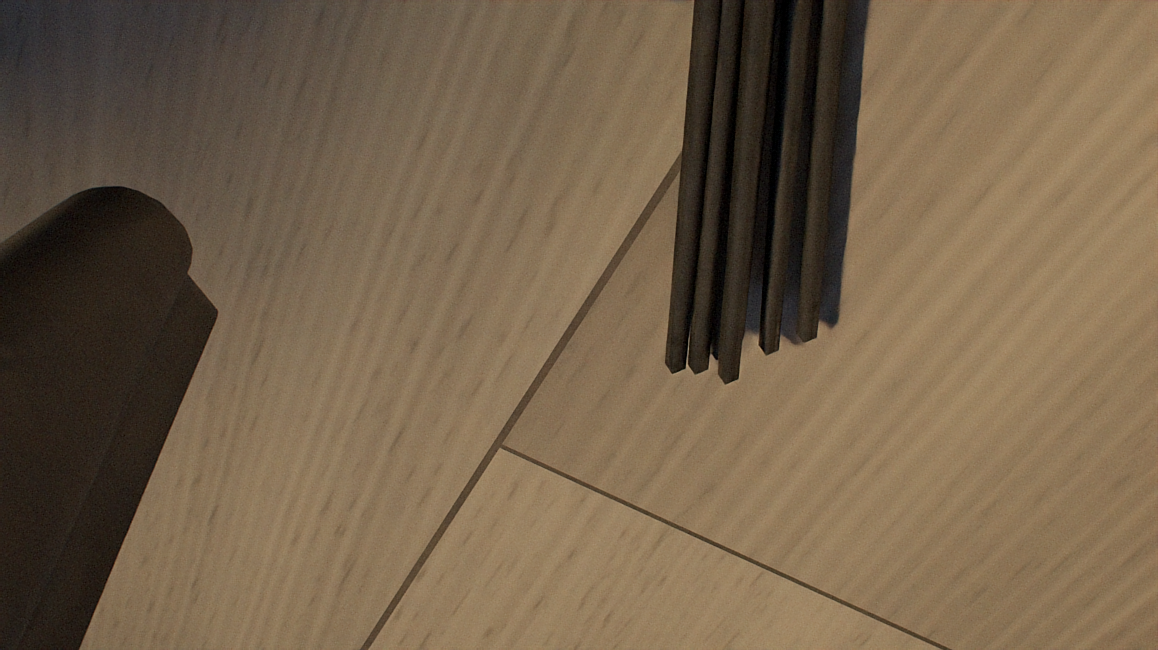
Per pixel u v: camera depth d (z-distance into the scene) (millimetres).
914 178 317
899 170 316
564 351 362
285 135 345
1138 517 353
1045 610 376
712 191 307
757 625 400
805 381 352
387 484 400
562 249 346
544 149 332
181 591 444
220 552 430
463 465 391
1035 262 321
